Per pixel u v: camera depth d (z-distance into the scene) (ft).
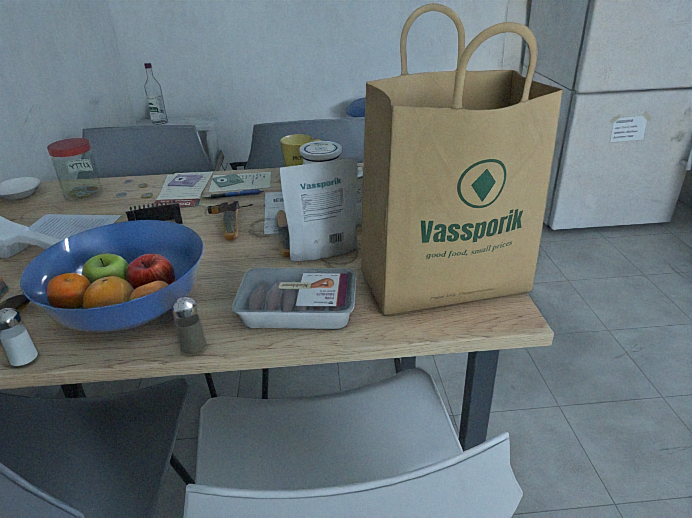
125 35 8.356
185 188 4.228
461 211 2.385
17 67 5.428
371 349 2.527
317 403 3.488
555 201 8.078
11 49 5.339
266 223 3.669
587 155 7.658
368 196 2.732
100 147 5.135
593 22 6.730
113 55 8.200
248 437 3.217
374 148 2.570
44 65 5.996
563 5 7.421
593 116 7.364
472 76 2.738
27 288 2.572
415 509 1.836
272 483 2.973
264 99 9.044
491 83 2.734
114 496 2.912
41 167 5.773
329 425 3.323
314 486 2.970
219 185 4.253
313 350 2.514
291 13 8.399
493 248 2.569
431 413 3.294
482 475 1.861
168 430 3.231
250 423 3.311
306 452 3.159
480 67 9.081
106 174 5.247
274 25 8.467
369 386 3.601
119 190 4.257
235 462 3.059
